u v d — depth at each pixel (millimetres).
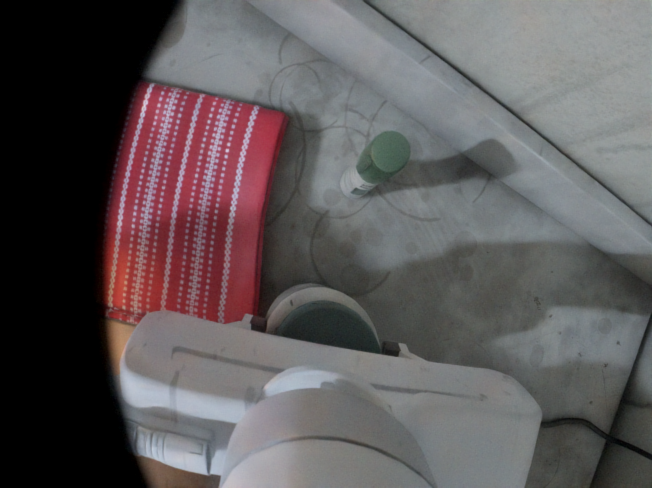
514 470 181
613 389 508
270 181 249
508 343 418
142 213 179
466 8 234
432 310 365
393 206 339
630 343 526
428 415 154
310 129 284
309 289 227
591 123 315
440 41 269
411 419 151
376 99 321
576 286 472
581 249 476
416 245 355
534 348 437
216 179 223
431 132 359
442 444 159
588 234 459
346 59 281
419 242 357
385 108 328
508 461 177
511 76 289
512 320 421
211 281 224
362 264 322
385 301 336
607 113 298
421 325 358
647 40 225
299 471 77
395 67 278
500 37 253
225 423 107
